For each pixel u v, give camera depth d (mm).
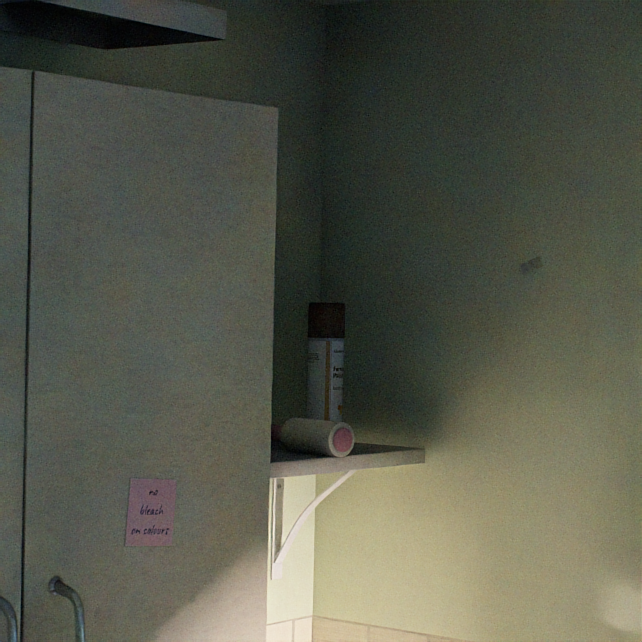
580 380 2465
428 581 2623
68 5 1963
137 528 1989
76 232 1905
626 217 2421
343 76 2724
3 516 1835
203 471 2075
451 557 2598
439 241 2613
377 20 2684
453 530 2596
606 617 2438
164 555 2026
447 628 2602
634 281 2413
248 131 2121
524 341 2521
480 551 2567
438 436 2613
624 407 2422
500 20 2548
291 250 2695
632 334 2415
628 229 2419
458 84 2592
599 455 2446
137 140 1974
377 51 2684
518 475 2527
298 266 2709
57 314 1887
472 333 2576
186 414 2049
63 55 2317
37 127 1857
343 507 2722
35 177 1857
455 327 2595
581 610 2463
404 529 2650
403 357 2652
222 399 2097
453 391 2596
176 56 2485
